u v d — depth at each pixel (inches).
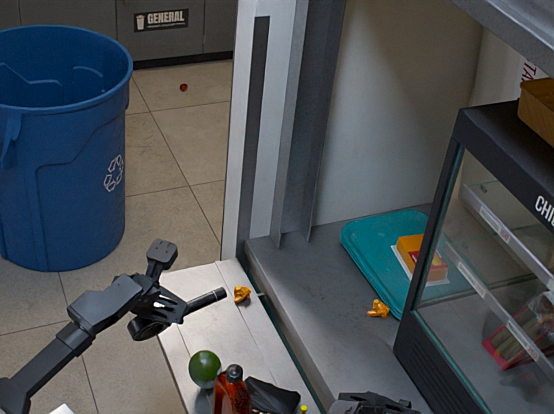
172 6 162.91
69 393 102.97
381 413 53.41
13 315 112.75
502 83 70.56
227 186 75.99
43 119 101.37
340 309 70.05
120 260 123.76
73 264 119.84
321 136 69.43
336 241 77.39
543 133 48.92
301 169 73.24
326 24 64.35
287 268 73.67
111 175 115.08
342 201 78.49
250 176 71.61
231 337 69.15
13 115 100.17
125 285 51.82
